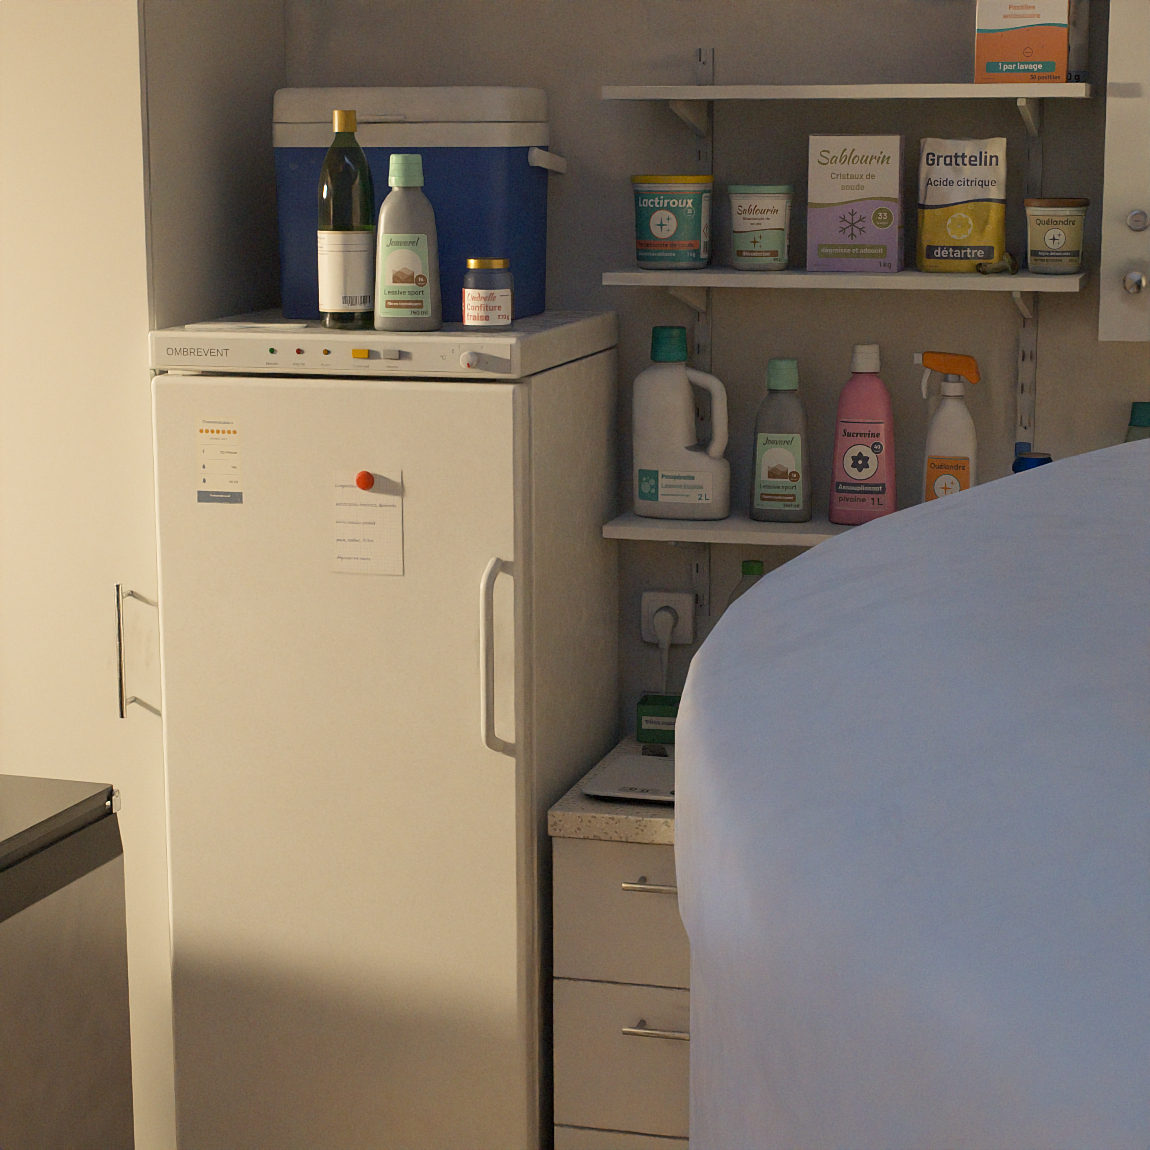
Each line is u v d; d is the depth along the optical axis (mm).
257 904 3624
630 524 3761
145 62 3528
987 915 200
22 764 3756
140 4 3502
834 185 3648
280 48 3995
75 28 3526
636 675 4043
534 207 3734
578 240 3942
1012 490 370
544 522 3528
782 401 3740
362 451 3457
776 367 3735
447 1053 3584
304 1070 3651
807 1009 217
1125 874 198
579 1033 3590
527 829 3514
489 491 3418
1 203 3603
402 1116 3621
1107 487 371
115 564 3656
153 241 3573
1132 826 206
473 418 3406
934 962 197
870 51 3770
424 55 3956
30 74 3556
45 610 3700
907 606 291
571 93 3904
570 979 3582
